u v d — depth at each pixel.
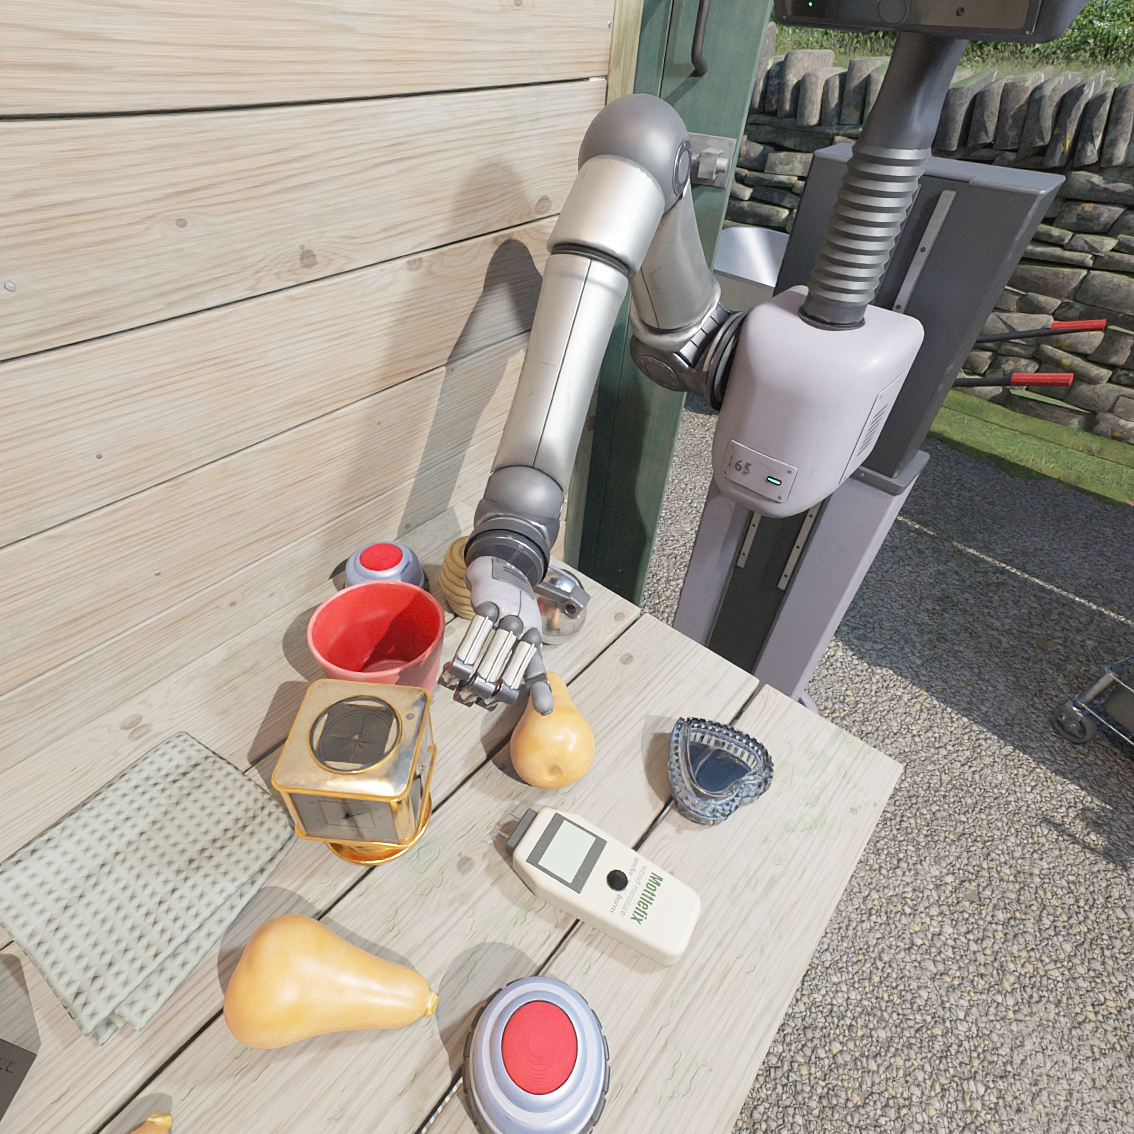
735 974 0.438
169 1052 0.395
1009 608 1.884
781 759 0.562
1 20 0.345
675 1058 0.403
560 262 0.499
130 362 0.458
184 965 0.418
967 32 0.465
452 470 0.791
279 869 0.472
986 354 2.786
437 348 0.675
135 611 0.552
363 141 0.512
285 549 0.648
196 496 0.545
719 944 0.451
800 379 0.667
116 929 0.429
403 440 0.702
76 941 0.423
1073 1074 1.084
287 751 0.420
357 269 0.569
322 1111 0.377
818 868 0.494
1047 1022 1.132
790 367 0.670
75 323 0.424
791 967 0.443
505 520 0.485
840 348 0.649
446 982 0.426
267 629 0.640
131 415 0.475
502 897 0.467
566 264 0.496
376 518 0.728
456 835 0.498
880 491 0.856
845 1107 1.028
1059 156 2.420
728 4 0.834
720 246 2.509
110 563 0.516
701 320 0.715
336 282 0.550
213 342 0.495
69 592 0.502
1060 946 1.221
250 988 0.365
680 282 0.640
